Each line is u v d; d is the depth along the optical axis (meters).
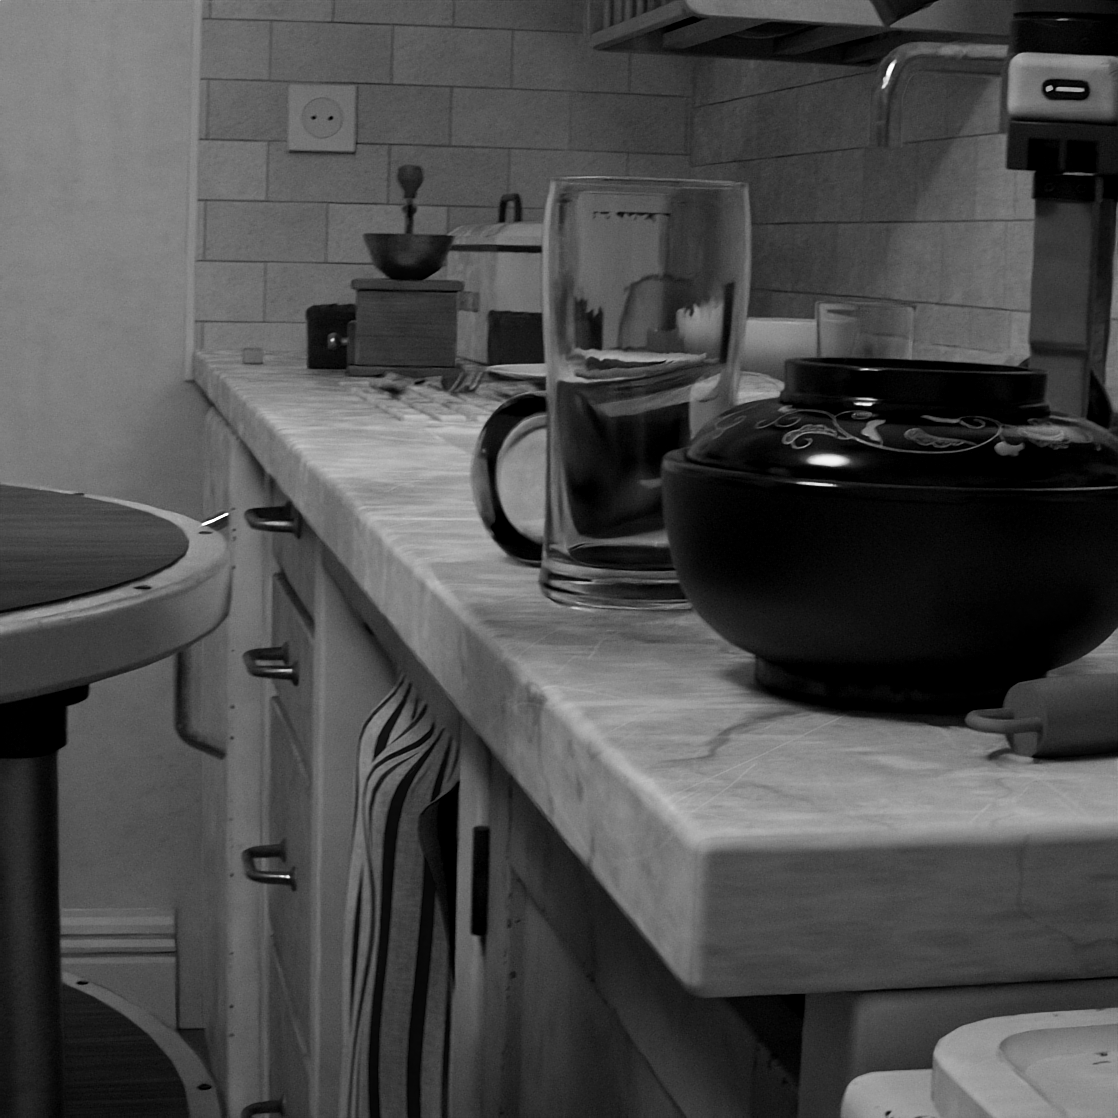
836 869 0.519
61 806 2.886
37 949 0.717
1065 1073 0.488
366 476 1.299
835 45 2.213
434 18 2.829
